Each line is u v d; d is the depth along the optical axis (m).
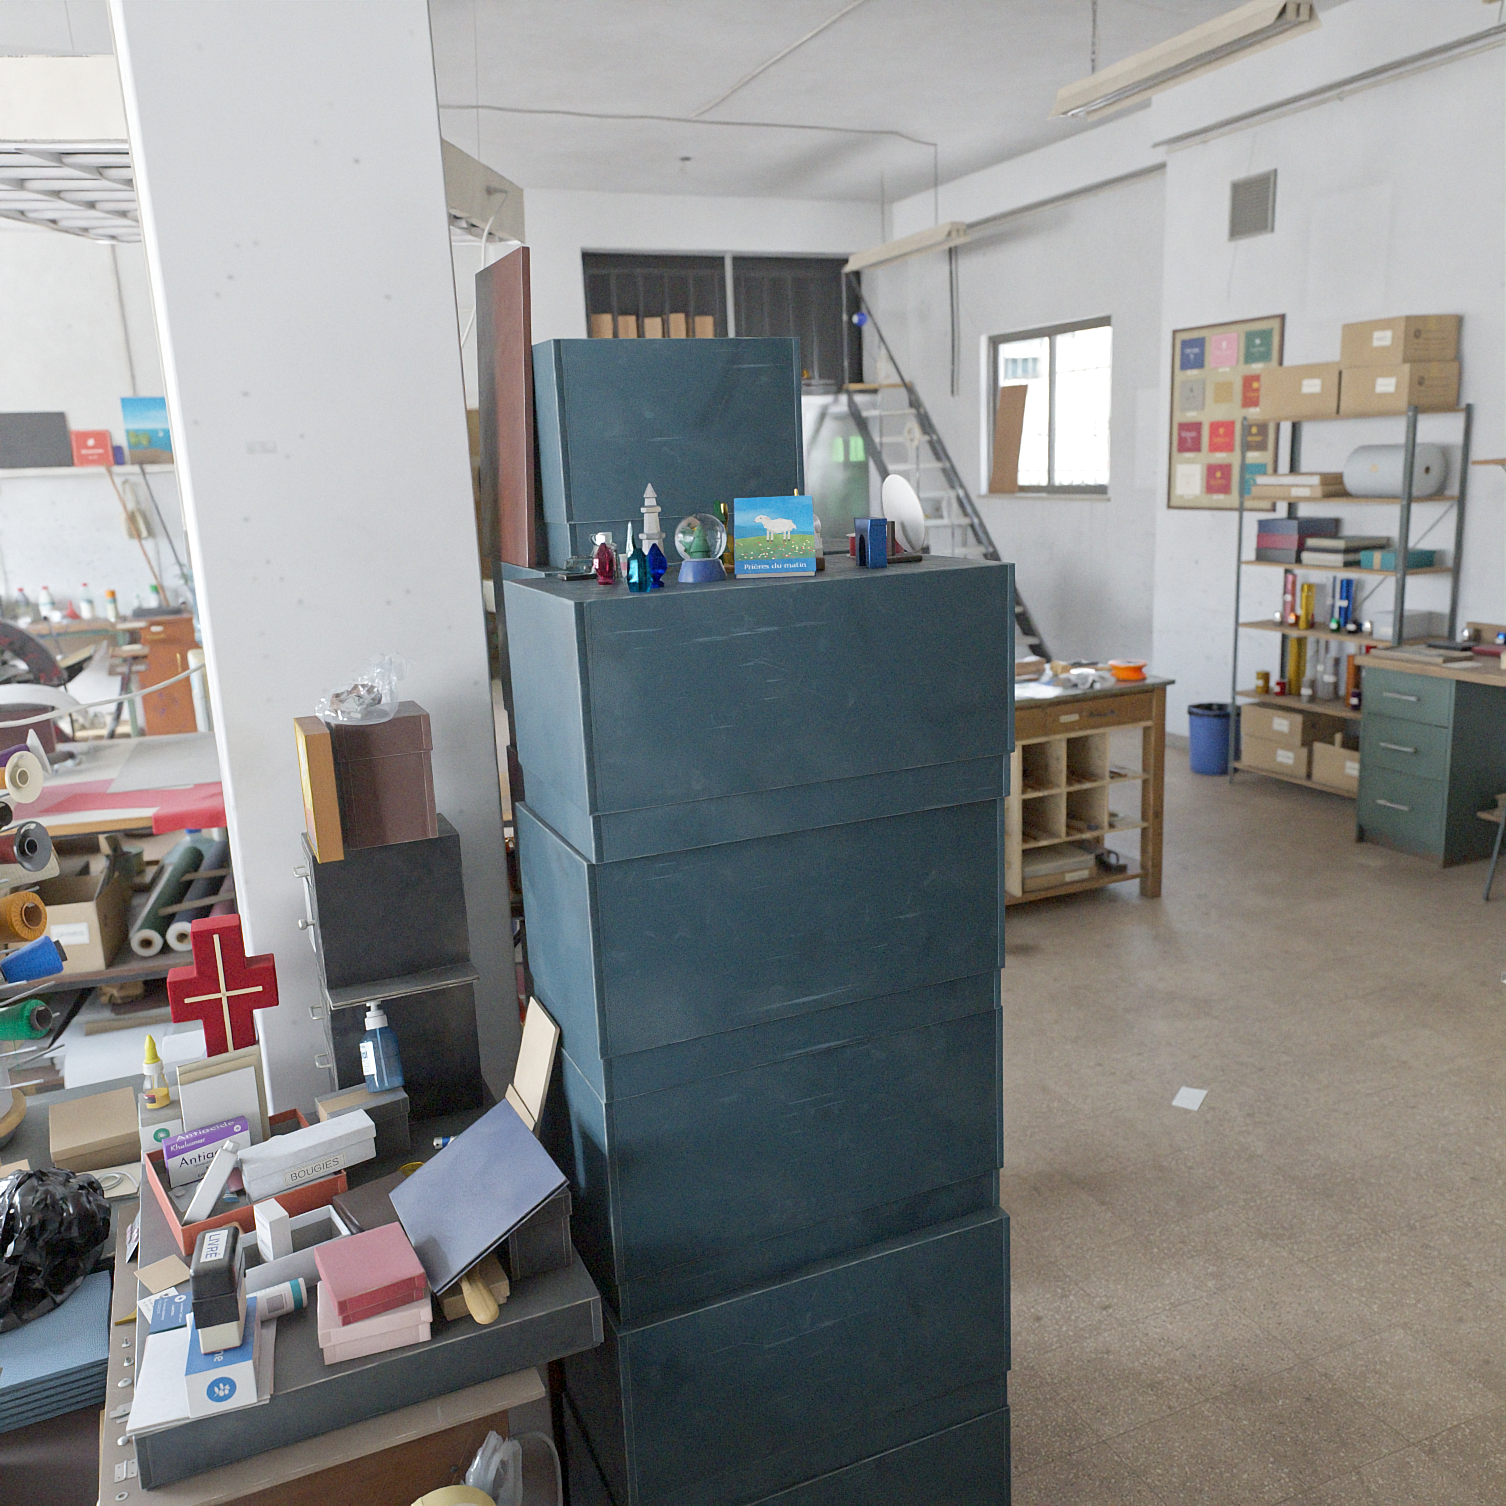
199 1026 4.139
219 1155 1.591
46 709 4.559
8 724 2.059
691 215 10.071
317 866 1.731
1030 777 5.374
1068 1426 2.586
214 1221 1.574
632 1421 1.591
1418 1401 2.624
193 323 1.718
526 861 1.700
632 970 1.491
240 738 1.831
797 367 1.818
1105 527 9.006
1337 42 6.296
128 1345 1.509
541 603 1.488
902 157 9.033
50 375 8.721
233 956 1.765
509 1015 2.064
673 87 7.071
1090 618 9.271
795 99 7.417
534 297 9.712
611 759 1.420
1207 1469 2.471
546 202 9.628
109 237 3.624
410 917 1.793
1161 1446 2.529
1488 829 5.748
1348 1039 4.147
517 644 1.617
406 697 1.911
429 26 1.768
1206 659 7.722
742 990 1.554
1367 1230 3.172
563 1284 1.474
